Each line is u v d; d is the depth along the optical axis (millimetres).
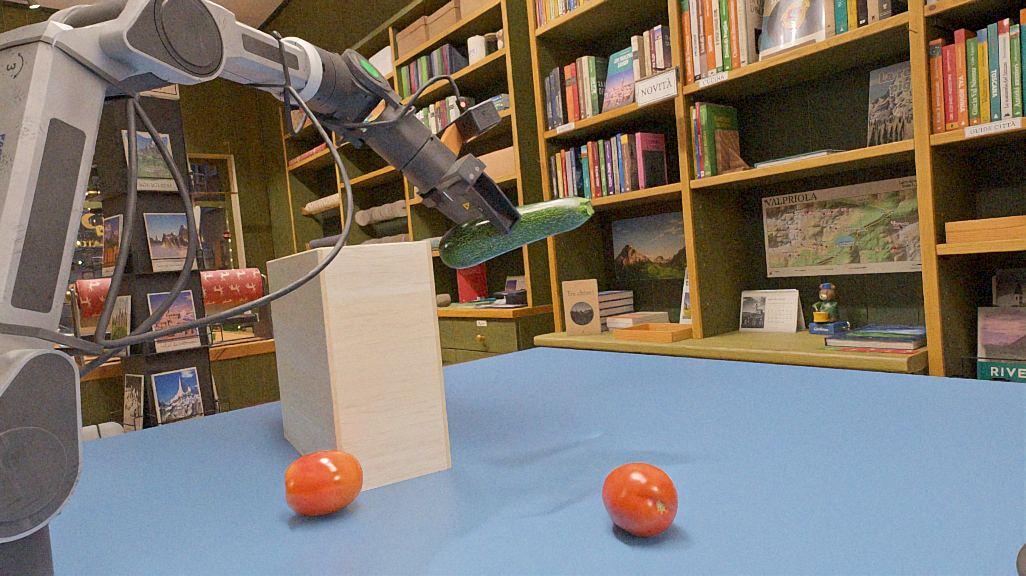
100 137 1651
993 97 1473
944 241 1602
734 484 587
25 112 357
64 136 371
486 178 682
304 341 734
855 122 1956
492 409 970
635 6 2374
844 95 1970
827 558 442
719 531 495
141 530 612
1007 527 469
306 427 772
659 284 2578
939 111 1554
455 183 678
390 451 673
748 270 2269
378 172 3832
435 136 706
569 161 2531
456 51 3232
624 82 2316
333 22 4652
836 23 1717
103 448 960
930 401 811
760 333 2114
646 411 876
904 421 736
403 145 681
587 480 629
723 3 1962
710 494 569
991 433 674
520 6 2840
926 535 465
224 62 461
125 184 1589
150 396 1611
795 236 2124
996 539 453
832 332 1949
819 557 444
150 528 615
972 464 592
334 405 645
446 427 704
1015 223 1464
